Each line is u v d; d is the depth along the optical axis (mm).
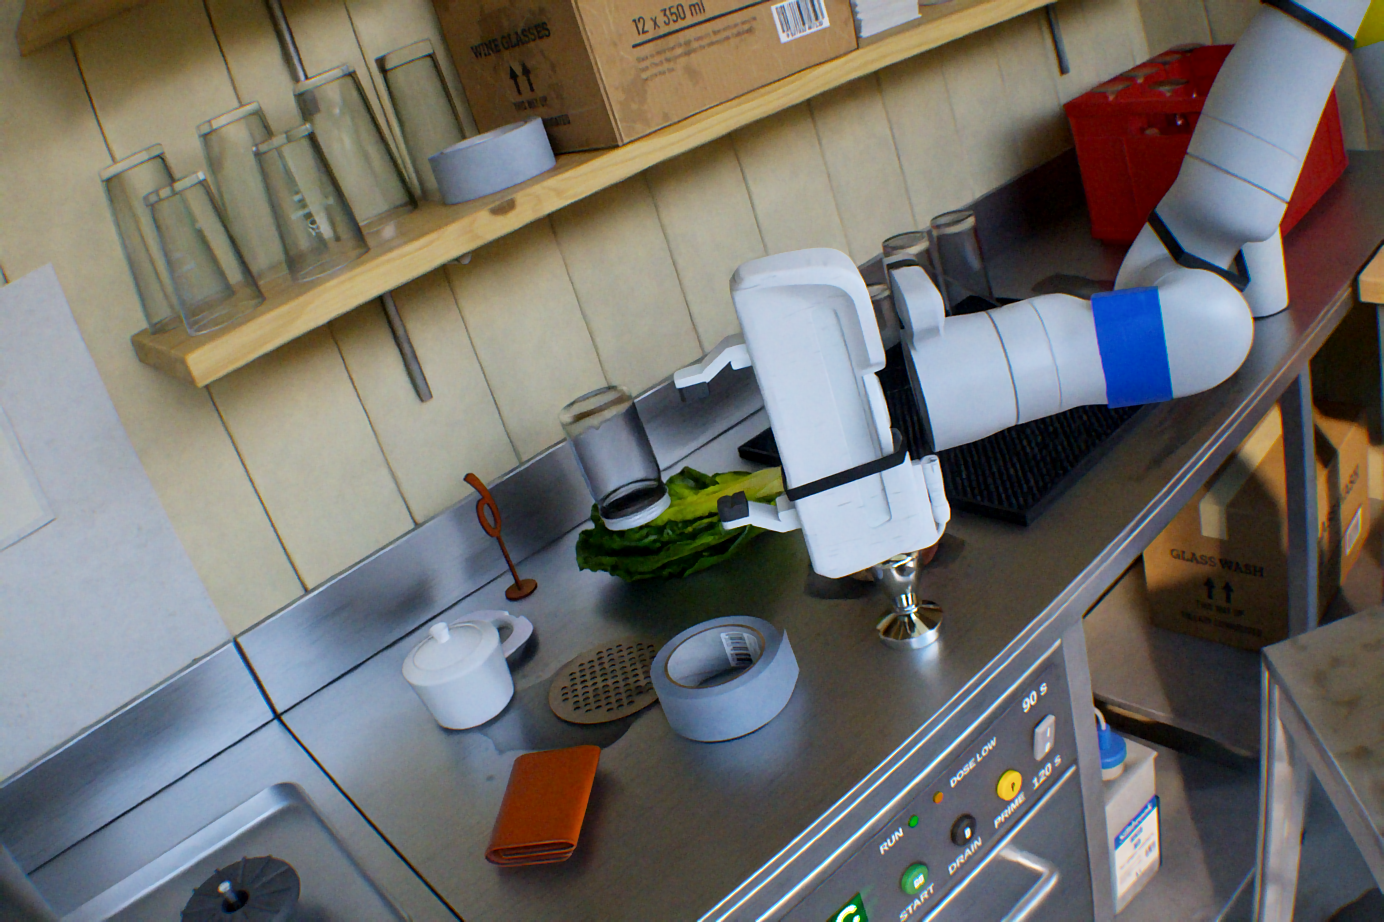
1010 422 642
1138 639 1879
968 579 975
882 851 825
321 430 1133
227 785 1034
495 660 1002
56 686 990
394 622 1197
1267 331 1201
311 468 1132
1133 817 1406
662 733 918
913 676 881
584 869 796
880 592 1002
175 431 1040
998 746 896
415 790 945
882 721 844
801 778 816
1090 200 1588
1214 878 1438
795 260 628
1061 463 1079
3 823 952
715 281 1407
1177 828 1553
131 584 1028
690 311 1395
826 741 845
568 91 1001
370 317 1147
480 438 1246
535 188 934
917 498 674
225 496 1080
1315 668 911
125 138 963
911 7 1281
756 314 627
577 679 1025
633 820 830
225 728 1094
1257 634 1711
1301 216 1476
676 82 1006
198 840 917
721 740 884
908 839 843
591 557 1181
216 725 1087
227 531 1087
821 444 659
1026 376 621
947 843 877
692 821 810
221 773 1057
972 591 957
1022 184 1725
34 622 970
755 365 641
